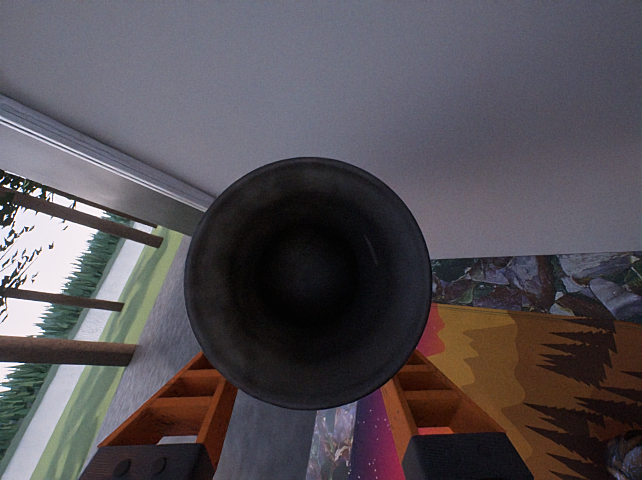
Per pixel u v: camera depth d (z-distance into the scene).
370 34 0.105
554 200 0.185
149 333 4.918
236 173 0.244
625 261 0.233
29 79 0.175
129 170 0.253
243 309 0.093
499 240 0.267
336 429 0.381
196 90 0.154
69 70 0.159
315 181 0.091
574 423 0.216
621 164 0.142
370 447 0.332
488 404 0.262
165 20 0.117
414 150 0.165
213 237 0.082
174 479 0.071
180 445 0.078
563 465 0.212
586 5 0.084
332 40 0.110
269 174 0.086
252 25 0.111
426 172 0.184
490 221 0.233
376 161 0.184
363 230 0.106
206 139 0.200
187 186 0.292
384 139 0.161
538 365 0.246
